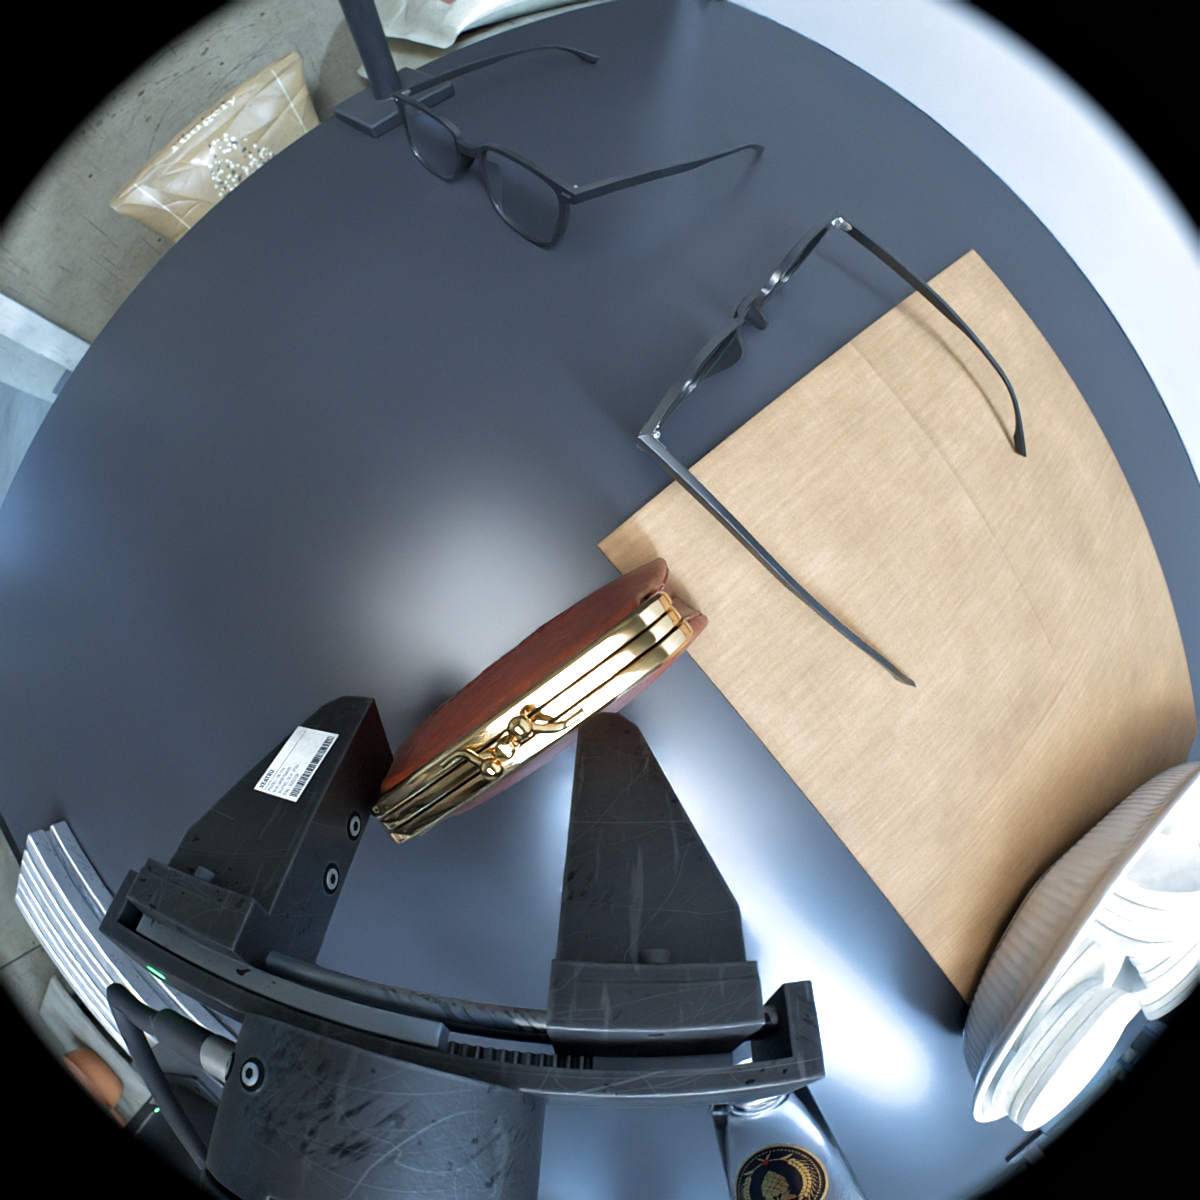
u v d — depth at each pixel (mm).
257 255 200
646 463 201
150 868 73
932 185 210
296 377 199
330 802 110
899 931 198
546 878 196
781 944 197
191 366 198
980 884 196
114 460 195
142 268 667
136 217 429
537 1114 56
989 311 204
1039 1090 101
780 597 196
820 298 205
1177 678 203
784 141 208
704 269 204
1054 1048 116
